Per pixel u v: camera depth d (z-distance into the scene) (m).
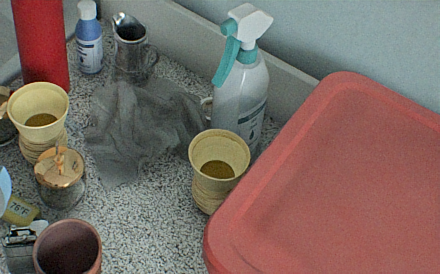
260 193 0.680
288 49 0.978
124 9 1.118
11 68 1.050
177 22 1.050
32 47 0.924
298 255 0.625
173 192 0.900
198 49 1.052
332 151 0.730
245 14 0.781
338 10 0.885
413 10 0.815
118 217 0.860
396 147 0.745
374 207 0.678
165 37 1.088
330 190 0.688
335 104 0.793
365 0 0.851
